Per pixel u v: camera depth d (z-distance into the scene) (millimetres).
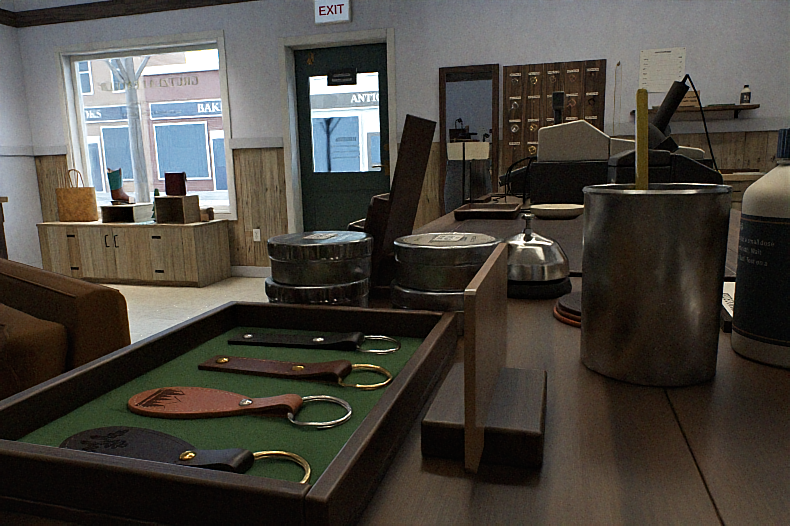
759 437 250
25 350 1011
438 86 4579
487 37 4411
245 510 179
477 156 3012
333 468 188
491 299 244
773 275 324
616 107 4246
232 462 214
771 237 322
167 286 5041
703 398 291
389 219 506
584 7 4188
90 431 250
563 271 512
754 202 331
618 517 197
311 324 401
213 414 267
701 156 1371
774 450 239
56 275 1238
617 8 4130
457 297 397
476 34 4429
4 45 5486
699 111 4083
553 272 505
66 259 5256
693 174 1067
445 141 4591
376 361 337
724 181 3684
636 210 294
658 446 244
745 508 200
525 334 404
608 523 194
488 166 3119
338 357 345
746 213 339
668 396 295
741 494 209
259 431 252
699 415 272
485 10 4381
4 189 5524
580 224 1004
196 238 4865
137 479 189
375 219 506
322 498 171
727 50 3987
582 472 226
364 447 203
